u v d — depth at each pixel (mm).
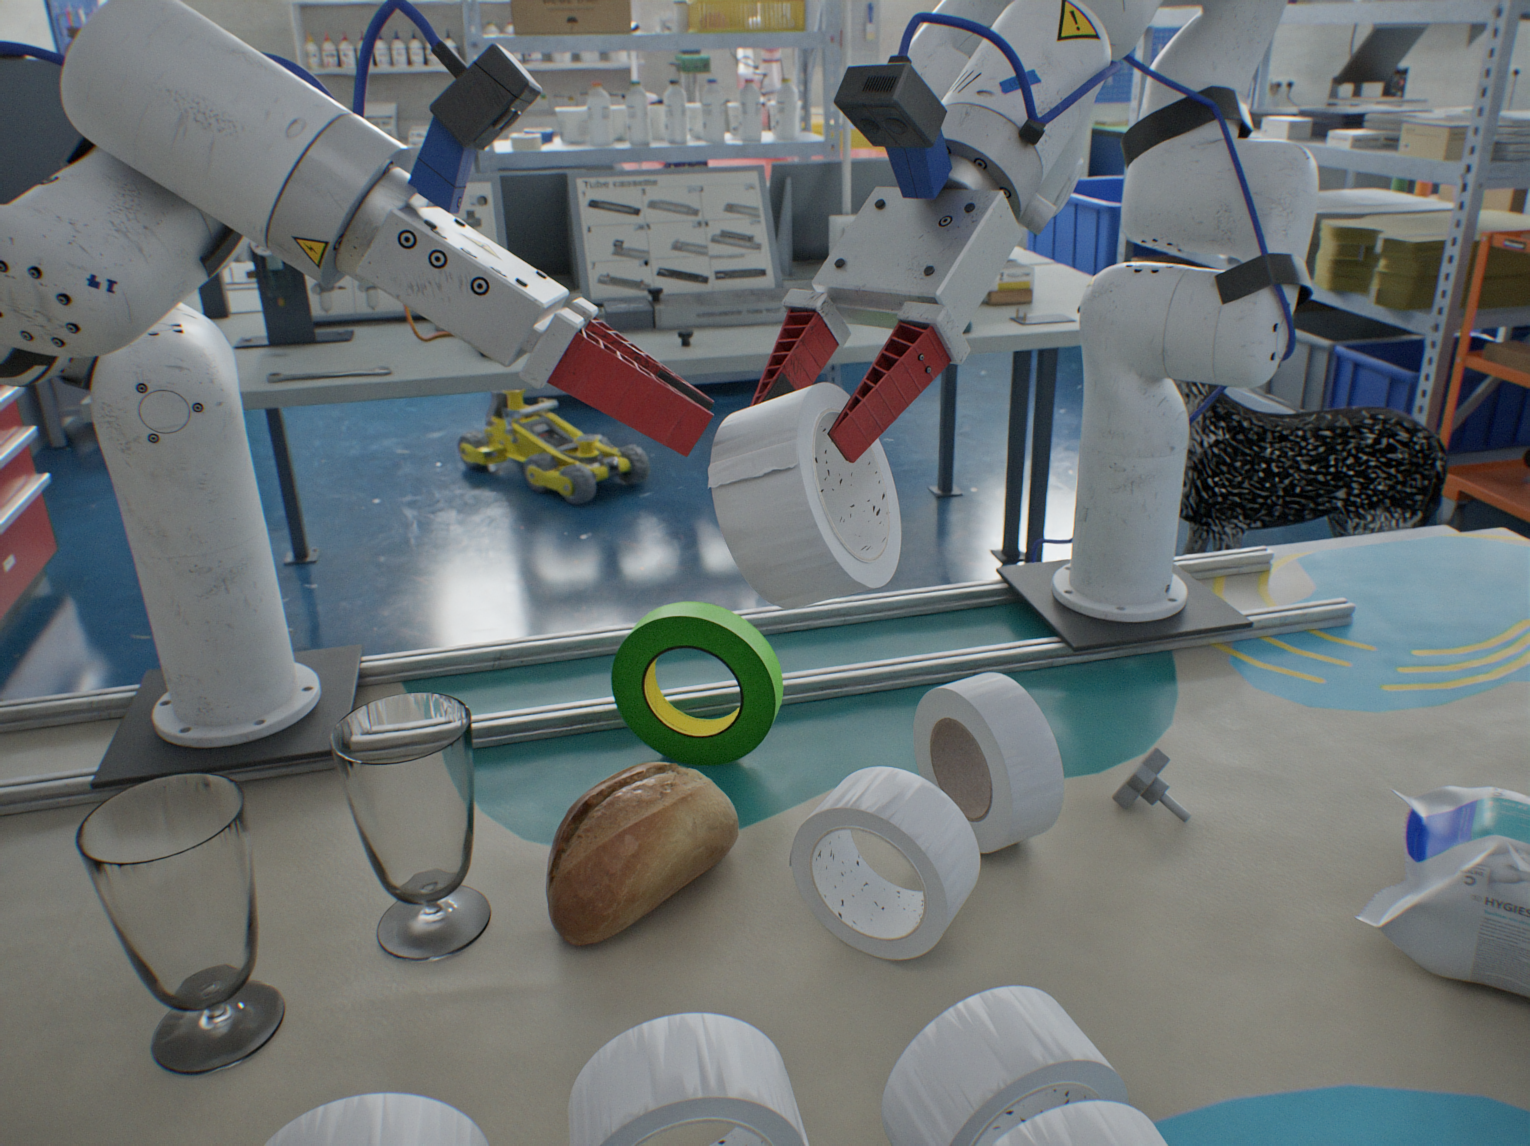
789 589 593
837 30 4627
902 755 958
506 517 3867
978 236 639
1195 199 990
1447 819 781
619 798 775
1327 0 4092
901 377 619
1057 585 1159
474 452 4221
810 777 932
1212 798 899
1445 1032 689
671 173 2786
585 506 3947
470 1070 673
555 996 724
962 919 781
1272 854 838
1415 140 3617
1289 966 739
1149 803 878
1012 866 830
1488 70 3303
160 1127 640
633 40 4471
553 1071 671
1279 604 1197
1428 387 3611
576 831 776
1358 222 3937
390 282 530
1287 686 1049
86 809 905
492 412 4265
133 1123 643
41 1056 686
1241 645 1119
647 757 960
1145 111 1028
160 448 848
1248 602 1202
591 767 948
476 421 4827
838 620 1164
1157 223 1019
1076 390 5119
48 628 3182
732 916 787
